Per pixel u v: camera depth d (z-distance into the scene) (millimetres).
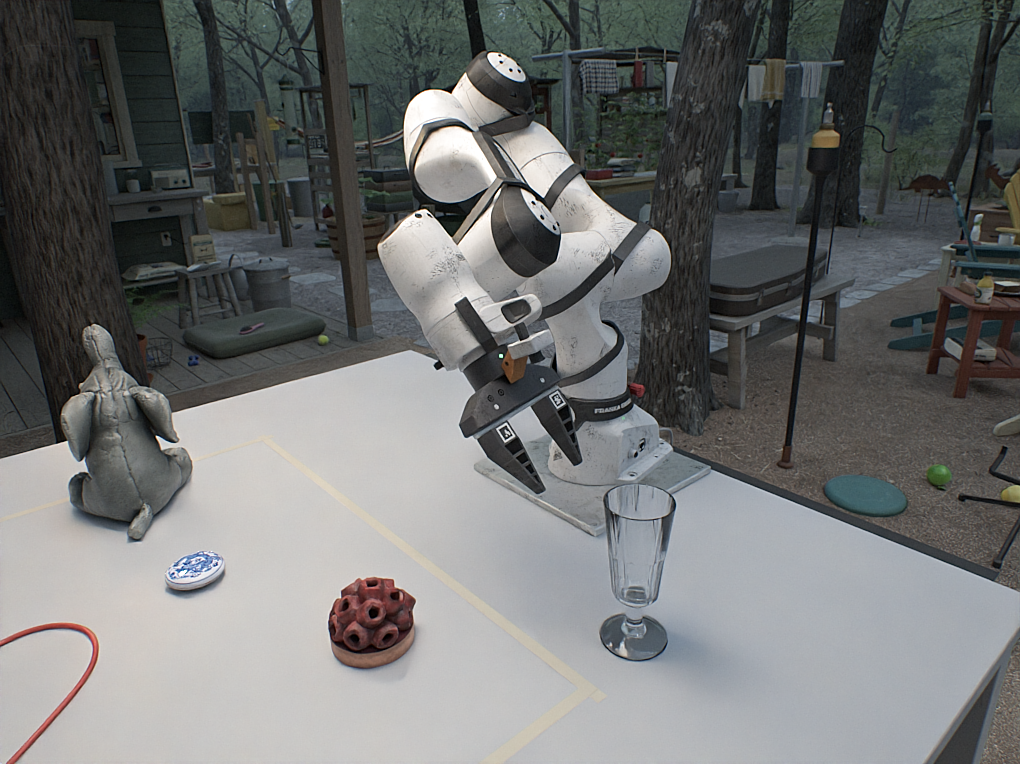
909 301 5033
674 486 1097
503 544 984
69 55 1853
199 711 719
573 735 677
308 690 741
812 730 673
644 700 714
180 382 3911
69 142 1891
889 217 8820
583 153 4492
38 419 3470
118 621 855
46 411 3567
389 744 674
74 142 1901
